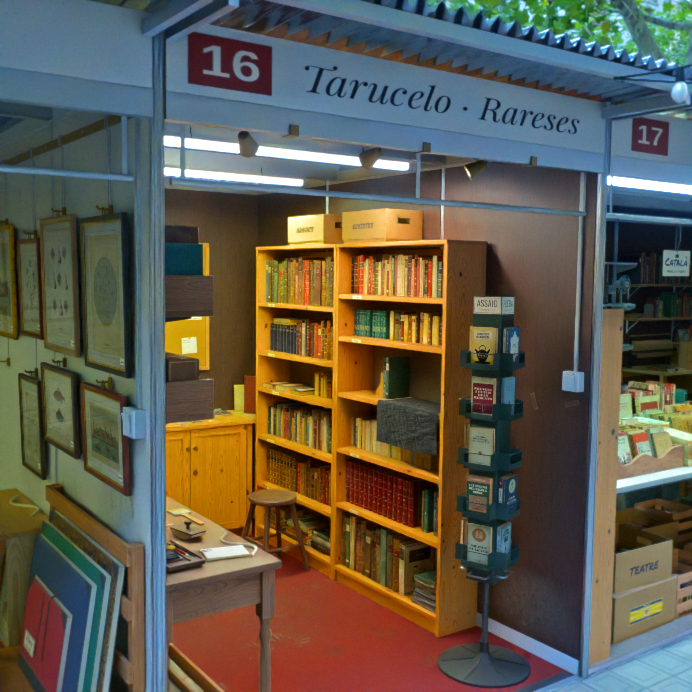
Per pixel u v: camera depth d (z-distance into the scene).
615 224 8.254
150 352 2.471
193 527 3.118
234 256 5.909
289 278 5.281
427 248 4.484
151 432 2.486
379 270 4.534
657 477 4.129
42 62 2.210
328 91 2.723
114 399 2.625
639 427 4.404
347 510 4.734
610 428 3.815
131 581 2.542
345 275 4.748
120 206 2.632
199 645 4.001
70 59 2.250
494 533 3.685
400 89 2.890
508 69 3.066
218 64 2.496
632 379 8.612
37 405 3.397
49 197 3.267
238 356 5.986
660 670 3.817
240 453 5.574
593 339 3.611
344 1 2.273
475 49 2.785
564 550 3.782
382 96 2.848
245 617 4.333
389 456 4.558
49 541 3.050
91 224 2.761
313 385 5.446
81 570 2.750
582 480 3.685
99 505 2.903
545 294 3.821
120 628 2.770
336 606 4.492
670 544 4.298
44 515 3.419
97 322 2.774
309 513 5.542
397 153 4.157
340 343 4.763
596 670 3.799
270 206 5.840
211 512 5.491
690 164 3.880
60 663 2.694
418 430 4.182
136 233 2.497
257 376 5.541
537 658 3.912
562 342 3.749
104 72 2.305
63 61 2.240
